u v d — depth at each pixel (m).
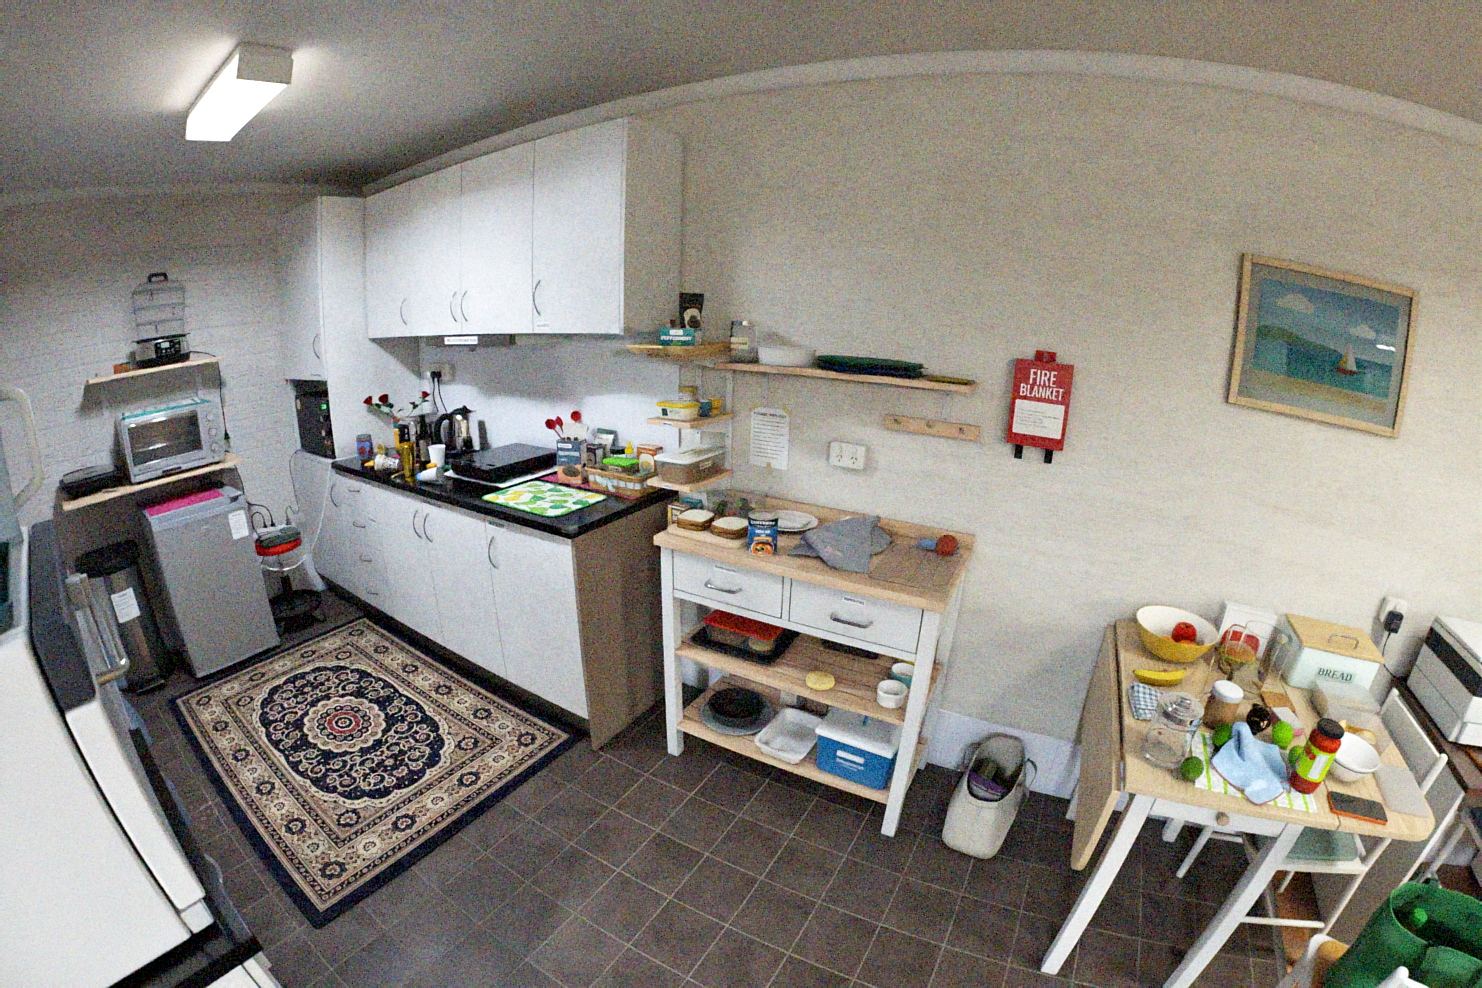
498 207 2.042
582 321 1.981
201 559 2.150
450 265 2.248
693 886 1.598
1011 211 1.542
